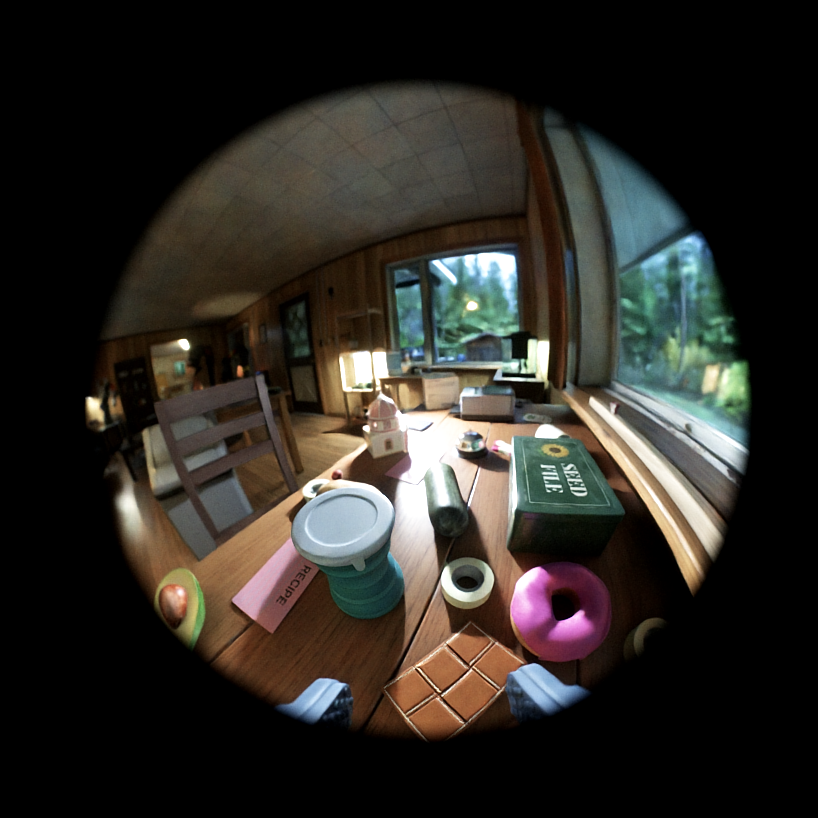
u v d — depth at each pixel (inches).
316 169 33.53
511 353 56.63
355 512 6.52
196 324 136.05
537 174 19.90
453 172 40.95
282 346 133.54
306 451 85.04
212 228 39.99
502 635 5.05
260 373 140.40
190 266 53.91
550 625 4.14
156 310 72.88
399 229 75.89
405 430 19.46
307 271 106.35
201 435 19.75
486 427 24.31
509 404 24.65
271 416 28.24
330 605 6.53
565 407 28.86
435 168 39.37
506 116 19.02
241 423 24.70
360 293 98.59
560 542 7.60
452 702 2.89
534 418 25.42
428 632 5.57
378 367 106.02
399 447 20.11
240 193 31.62
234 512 26.35
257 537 9.66
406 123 23.14
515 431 22.50
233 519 26.12
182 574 4.62
